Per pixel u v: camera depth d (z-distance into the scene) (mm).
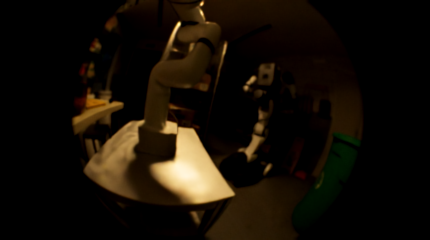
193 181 189
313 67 1103
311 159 1056
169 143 259
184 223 243
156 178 156
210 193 164
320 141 978
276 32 1121
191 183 181
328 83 848
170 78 209
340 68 488
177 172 202
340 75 548
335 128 738
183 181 179
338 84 643
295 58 1462
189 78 208
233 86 3507
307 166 1085
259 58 2436
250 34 1435
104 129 357
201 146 382
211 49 227
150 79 221
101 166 74
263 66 970
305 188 682
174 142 267
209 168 255
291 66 1591
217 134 2557
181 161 252
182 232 203
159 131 241
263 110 1105
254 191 797
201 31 231
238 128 2439
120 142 200
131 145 220
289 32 938
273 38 1339
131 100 2153
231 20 1192
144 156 207
